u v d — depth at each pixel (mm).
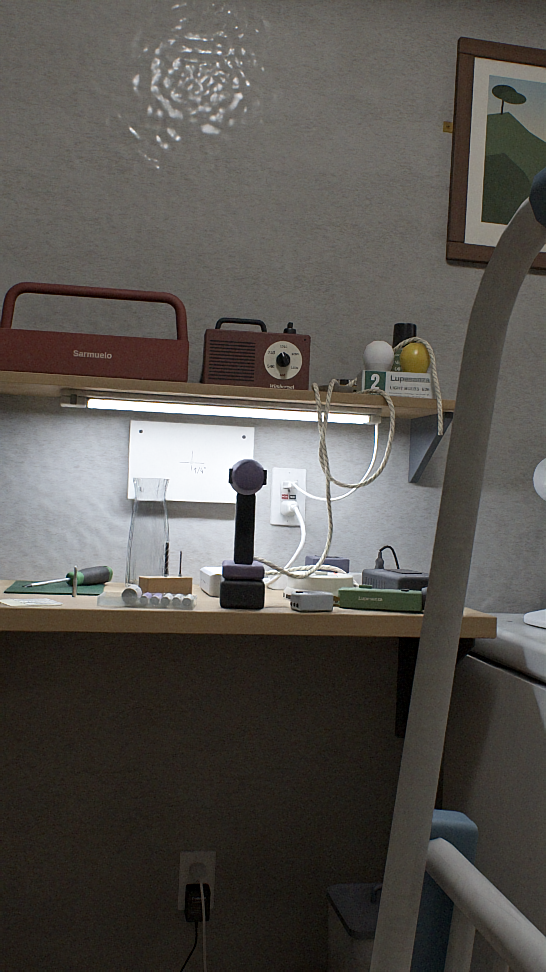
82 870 1876
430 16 2016
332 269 1974
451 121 2024
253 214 1943
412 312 2007
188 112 1919
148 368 1685
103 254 1886
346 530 1979
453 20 2026
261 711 1944
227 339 1775
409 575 1737
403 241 2003
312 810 1963
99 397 1700
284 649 1953
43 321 1864
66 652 1871
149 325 1903
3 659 1848
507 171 2037
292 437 1957
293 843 1956
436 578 327
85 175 1880
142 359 1684
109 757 1886
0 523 1848
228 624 1508
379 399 1748
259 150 1946
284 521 1949
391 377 1816
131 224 1897
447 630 324
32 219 1861
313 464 1966
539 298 2061
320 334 1969
